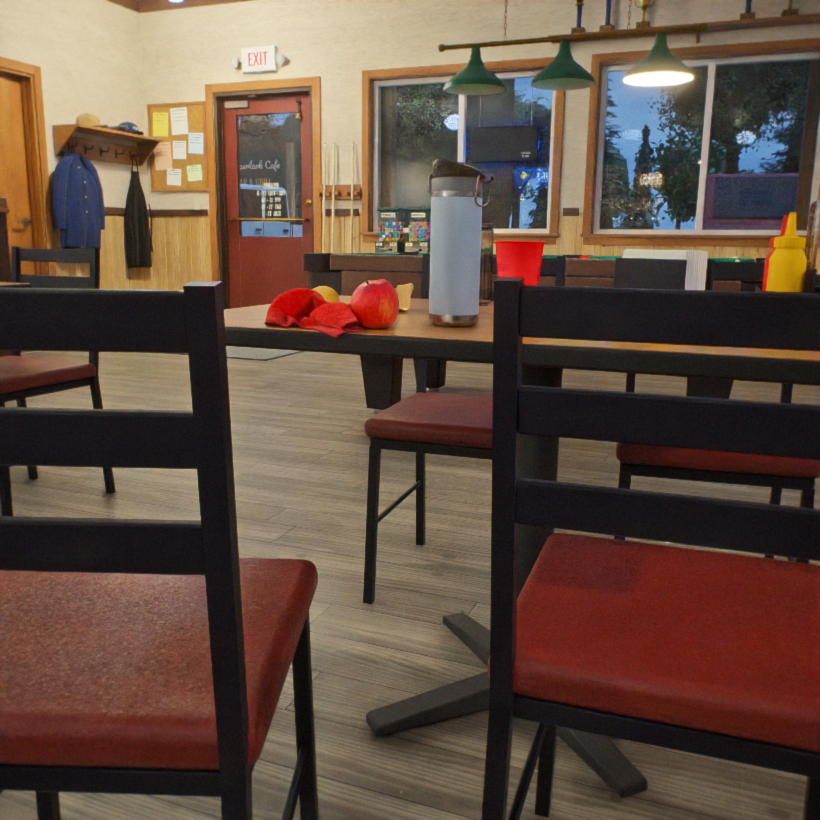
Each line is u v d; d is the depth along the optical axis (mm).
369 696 1600
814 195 5468
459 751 1430
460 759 1408
